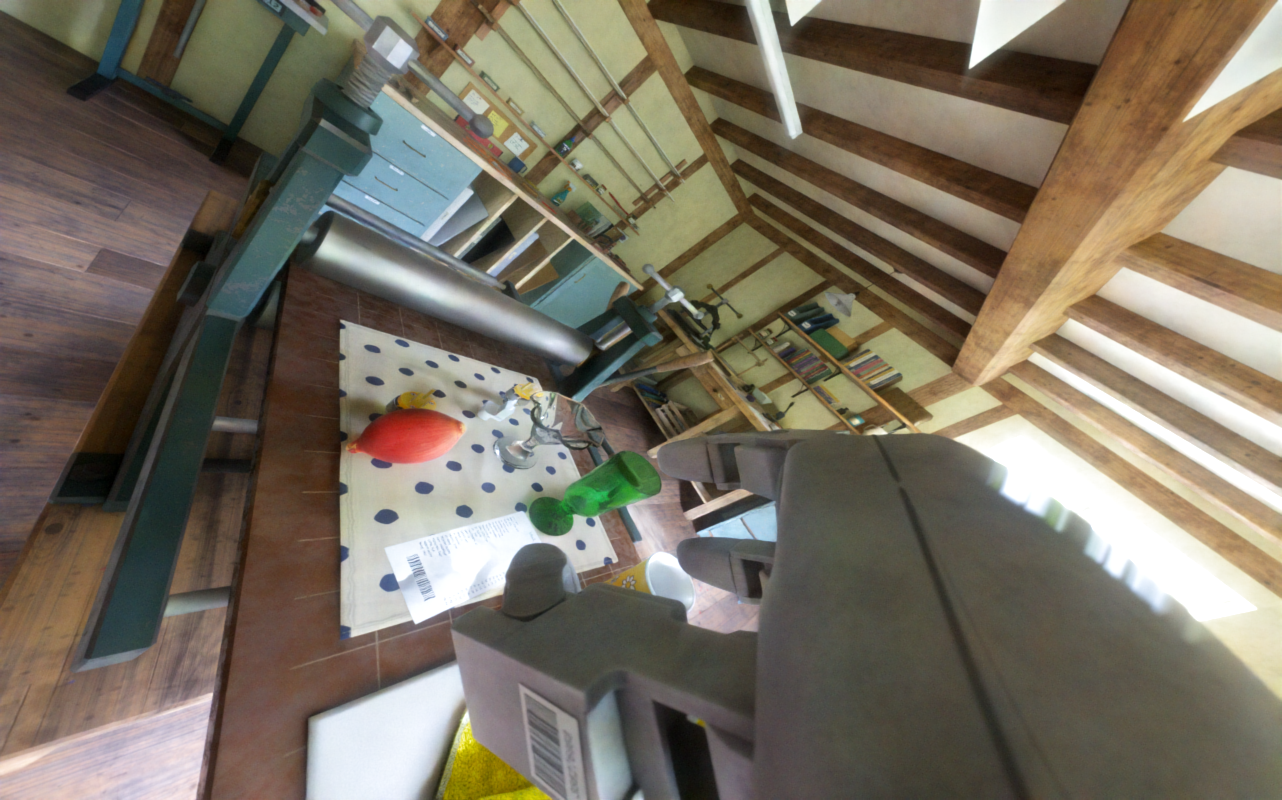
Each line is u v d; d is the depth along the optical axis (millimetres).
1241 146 711
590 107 2396
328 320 434
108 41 1483
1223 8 517
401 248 442
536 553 100
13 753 218
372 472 338
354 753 211
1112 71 659
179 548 231
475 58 2018
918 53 1097
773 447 111
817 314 2996
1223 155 740
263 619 225
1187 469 1662
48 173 1129
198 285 387
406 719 236
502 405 513
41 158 1147
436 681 260
